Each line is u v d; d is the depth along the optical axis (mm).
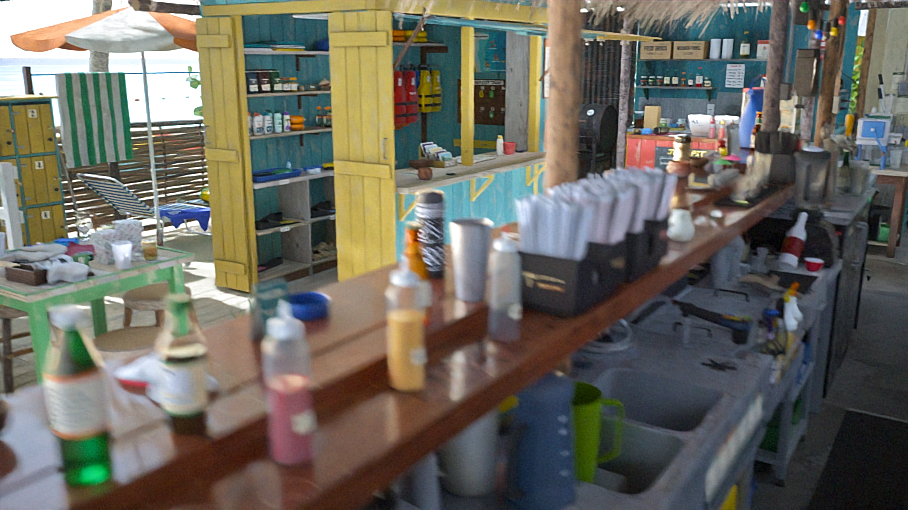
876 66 8291
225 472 1117
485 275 1767
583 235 1729
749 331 2446
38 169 6203
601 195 1867
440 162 5665
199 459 1115
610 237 1883
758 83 9011
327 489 1062
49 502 969
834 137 3980
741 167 3725
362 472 1122
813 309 3121
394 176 4789
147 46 5592
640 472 2024
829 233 3506
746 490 2566
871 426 3718
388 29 4579
